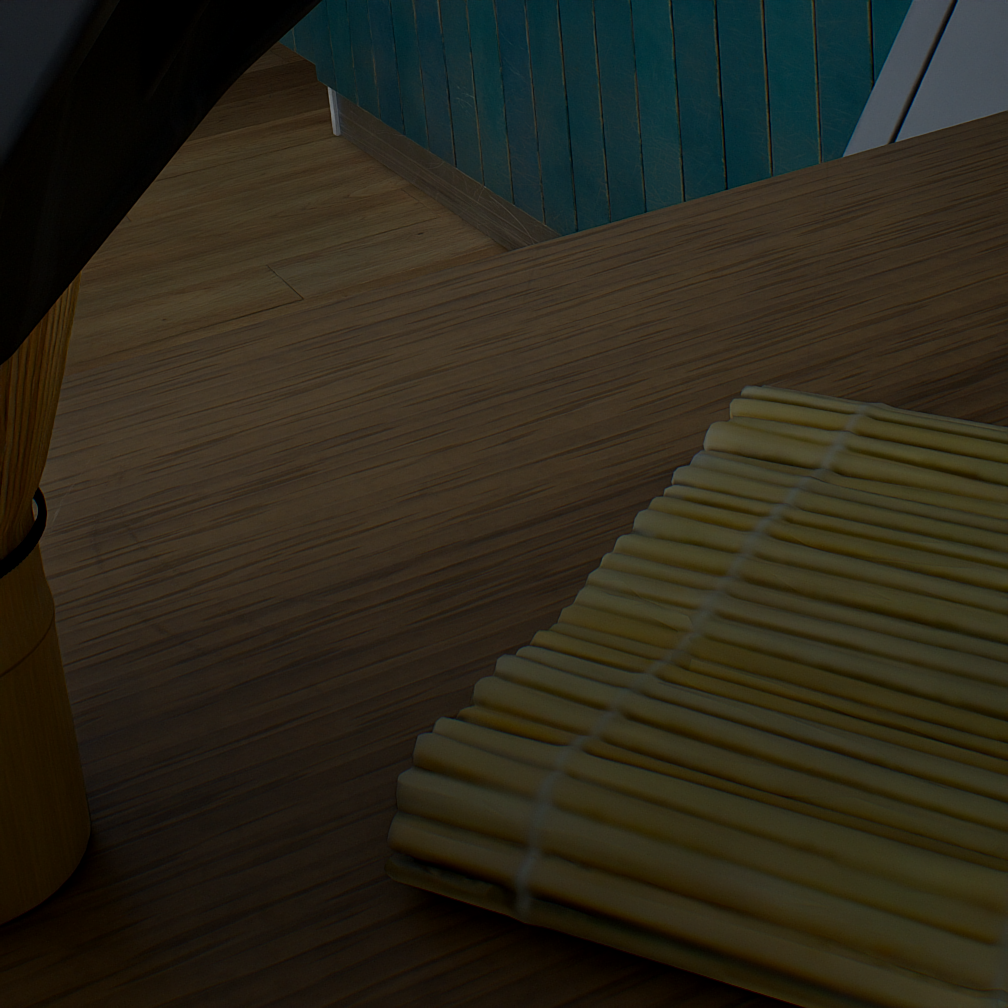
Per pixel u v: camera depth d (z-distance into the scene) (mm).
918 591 260
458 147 3080
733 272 384
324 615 287
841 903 207
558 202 2790
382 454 330
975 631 252
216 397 357
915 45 1323
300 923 227
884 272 376
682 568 271
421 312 382
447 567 295
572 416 335
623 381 346
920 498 282
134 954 225
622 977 214
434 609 285
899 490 284
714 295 375
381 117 3356
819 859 213
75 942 228
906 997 199
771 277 380
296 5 205
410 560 298
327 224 3242
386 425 340
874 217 402
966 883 206
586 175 2692
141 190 204
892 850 211
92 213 200
